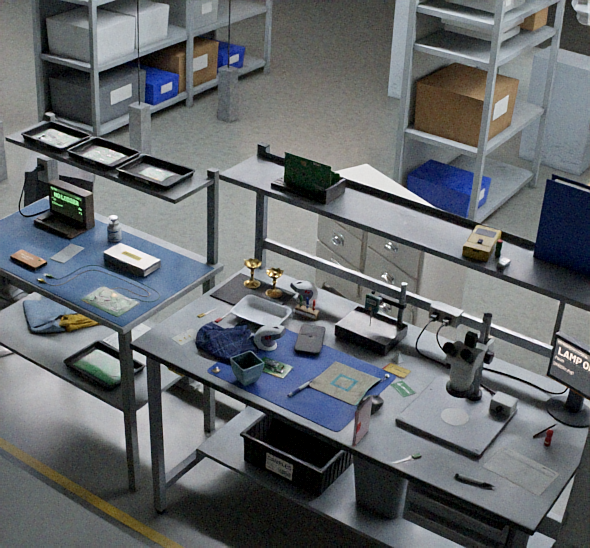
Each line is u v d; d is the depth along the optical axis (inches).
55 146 164.09
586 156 289.26
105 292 157.29
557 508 170.09
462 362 127.31
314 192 143.97
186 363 142.58
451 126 242.26
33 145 166.52
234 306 153.77
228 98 305.01
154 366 148.71
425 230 136.95
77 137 169.41
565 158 289.24
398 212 141.10
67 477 171.07
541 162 294.36
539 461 127.73
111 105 292.21
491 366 145.44
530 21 244.79
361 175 214.31
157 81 304.59
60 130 171.91
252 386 138.69
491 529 122.06
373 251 203.78
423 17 237.15
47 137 169.01
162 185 153.35
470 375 128.80
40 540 78.81
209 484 171.95
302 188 144.92
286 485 160.39
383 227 137.06
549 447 130.21
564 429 133.54
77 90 287.46
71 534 79.68
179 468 165.88
